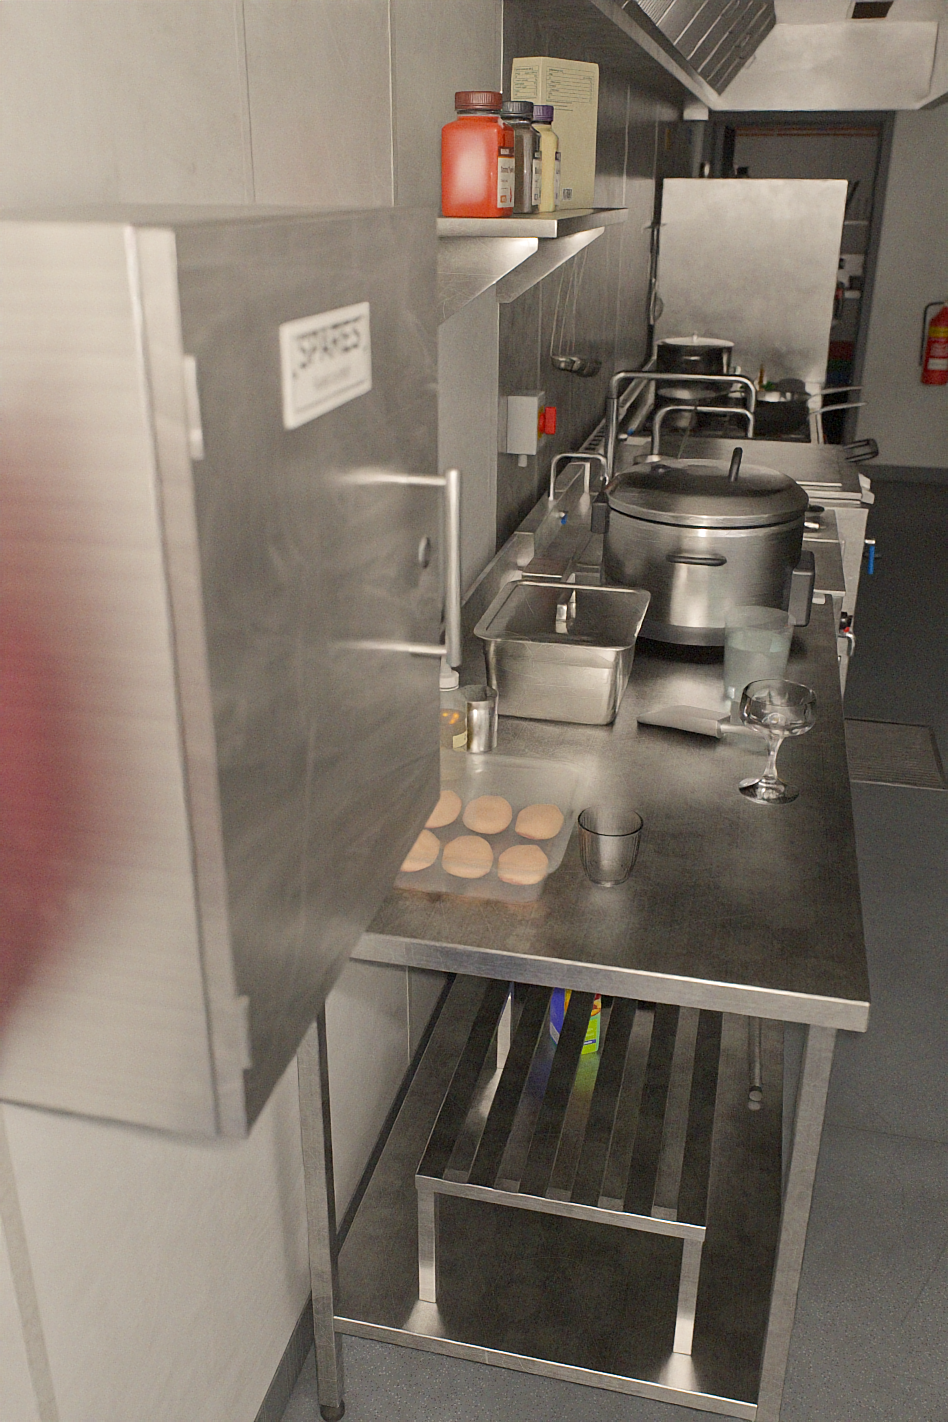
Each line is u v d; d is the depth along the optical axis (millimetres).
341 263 823
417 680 1120
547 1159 1742
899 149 7056
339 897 954
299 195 1489
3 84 917
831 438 9031
